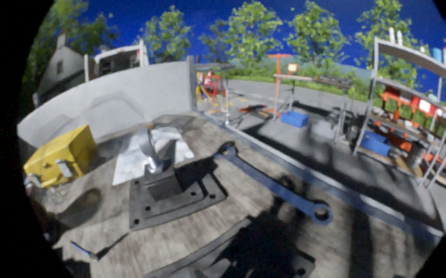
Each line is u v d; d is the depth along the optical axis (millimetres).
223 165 310
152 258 86
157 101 585
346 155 1218
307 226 154
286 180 260
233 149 357
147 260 80
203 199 204
